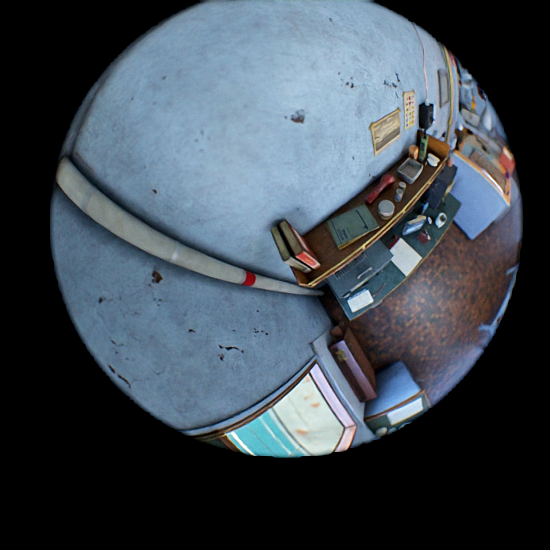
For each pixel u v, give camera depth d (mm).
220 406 119
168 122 193
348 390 472
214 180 345
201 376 176
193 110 205
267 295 783
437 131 532
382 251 722
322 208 609
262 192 436
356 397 422
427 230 773
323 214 641
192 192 336
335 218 621
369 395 390
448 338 503
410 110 381
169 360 149
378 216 544
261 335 494
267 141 333
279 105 275
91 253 110
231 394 177
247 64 175
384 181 551
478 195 545
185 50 89
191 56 109
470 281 642
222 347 311
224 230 473
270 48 157
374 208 570
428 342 673
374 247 760
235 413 117
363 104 329
